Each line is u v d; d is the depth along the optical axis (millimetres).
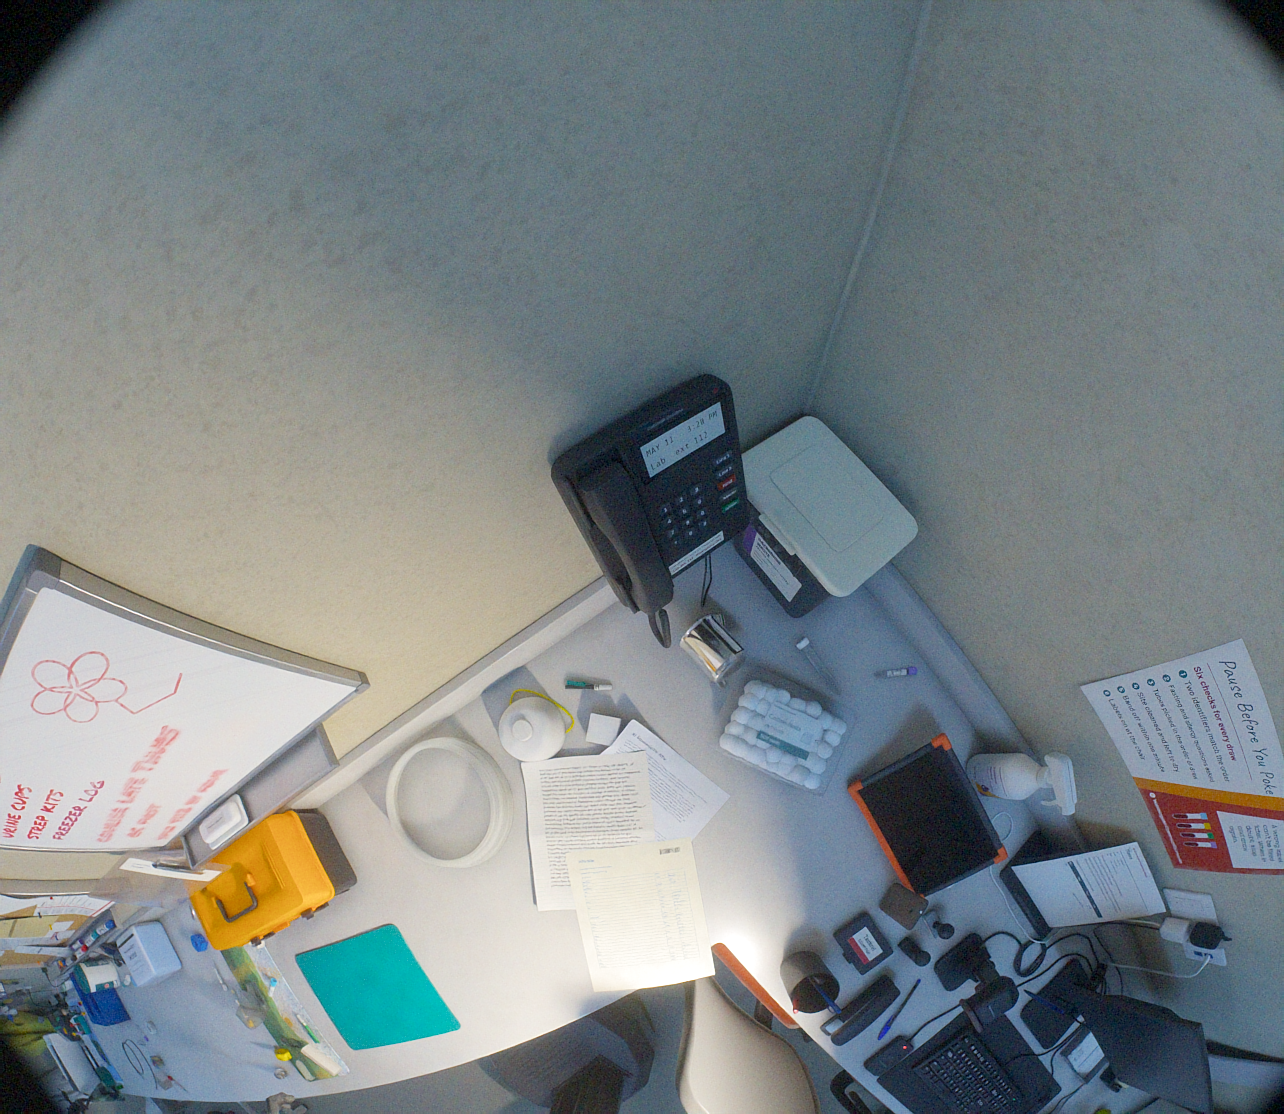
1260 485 171
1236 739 247
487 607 610
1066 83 127
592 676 817
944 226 329
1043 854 648
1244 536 203
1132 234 178
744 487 573
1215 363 171
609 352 375
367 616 445
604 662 825
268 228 135
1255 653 214
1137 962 443
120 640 201
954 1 129
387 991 596
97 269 74
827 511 613
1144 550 323
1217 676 267
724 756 765
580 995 618
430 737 781
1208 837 293
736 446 518
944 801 645
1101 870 483
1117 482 323
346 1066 506
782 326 491
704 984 745
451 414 323
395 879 687
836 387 633
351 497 316
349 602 408
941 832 640
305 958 602
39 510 108
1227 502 211
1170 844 369
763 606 852
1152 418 255
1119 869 451
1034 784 553
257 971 570
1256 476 173
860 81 224
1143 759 404
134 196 66
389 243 189
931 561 671
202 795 416
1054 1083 408
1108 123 126
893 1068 519
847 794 734
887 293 448
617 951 650
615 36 143
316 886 562
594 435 436
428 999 597
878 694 790
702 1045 524
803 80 212
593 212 249
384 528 368
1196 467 231
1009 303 327
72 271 62
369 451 296
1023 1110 393
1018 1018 521
